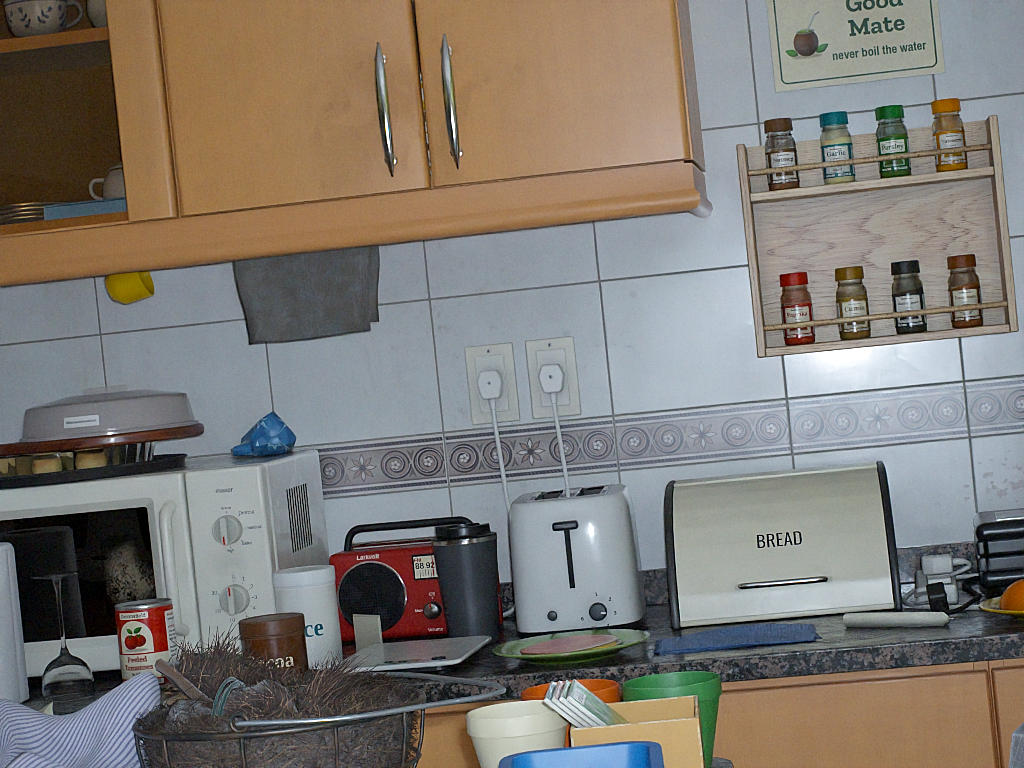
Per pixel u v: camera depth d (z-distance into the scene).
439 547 3.093
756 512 3.098
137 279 3.245
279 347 3.438
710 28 3.335
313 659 3.004
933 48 3.286
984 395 3.296
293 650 2.887
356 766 1.654
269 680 1.655
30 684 3.179
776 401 3.337
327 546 3.391
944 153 3.213
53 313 3.485
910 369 3.310
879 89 3.304
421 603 3.230
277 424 3.312
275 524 3.105
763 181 3.326
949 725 2.748
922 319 3.248
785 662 2.745
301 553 3.231
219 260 3.154
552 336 3.381
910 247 3.299
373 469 3.423
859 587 3.024
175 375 3.462
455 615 3.094
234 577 3.070
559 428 3.358
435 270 3.401
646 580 3.350
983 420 3.297
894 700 2.757
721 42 3.333
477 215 3.098
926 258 3.297
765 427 3.341
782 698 2.775
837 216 3.313
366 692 1.677
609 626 3.029
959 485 3.305
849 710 2.764
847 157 3.254
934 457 3.309
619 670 2.773
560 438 3.358
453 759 2.833
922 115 3.297
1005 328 3.205
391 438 3.420
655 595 3.349
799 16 3.312
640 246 3.359
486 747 1.780
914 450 3.312
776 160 3.264
